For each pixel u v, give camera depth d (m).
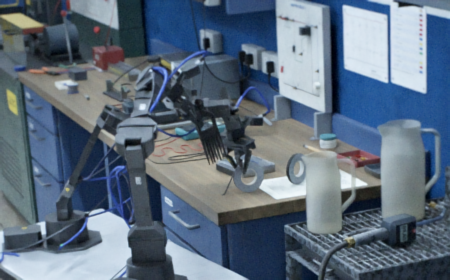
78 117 4.813
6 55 6.468
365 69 3.983
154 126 3.107
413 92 3.722
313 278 3.685
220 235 3.540
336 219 3.510
